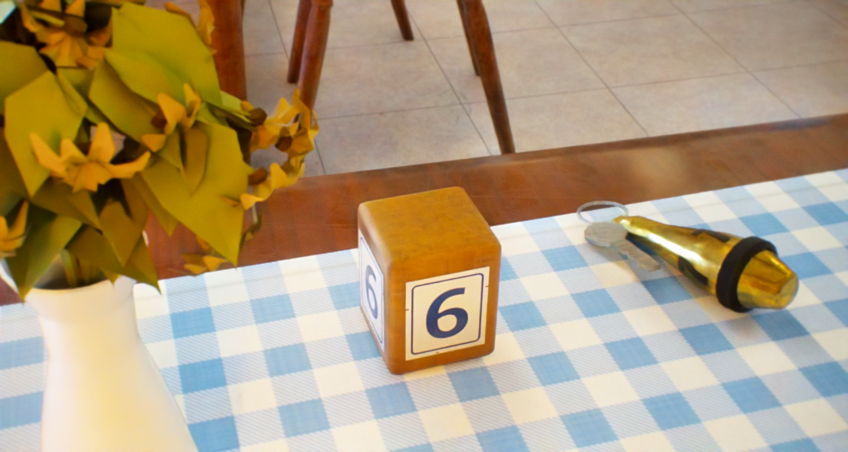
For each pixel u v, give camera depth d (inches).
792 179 23.06
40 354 18.33
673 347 18.52
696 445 16.63
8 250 10.25
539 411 17.21
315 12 73.14
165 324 18.98
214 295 19.67
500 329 18.89
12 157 9.72
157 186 9.99
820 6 104.42
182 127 10.13
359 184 22.88
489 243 16.91
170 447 13.68
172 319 19.10
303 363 18.13
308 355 18.30
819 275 20.25
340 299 19.58
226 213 10.20
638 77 92.11
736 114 86.60
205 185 10.22
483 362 18.17
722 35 99.11
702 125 85.11
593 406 17.31
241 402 17.36
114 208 10.87
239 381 17.77
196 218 10.07
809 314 19.29
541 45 97.46
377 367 18.05
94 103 9.78
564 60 94.88
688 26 100.81
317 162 80.20
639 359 18.26
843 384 17.80
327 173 78.99
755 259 18.63
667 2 105.52
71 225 10.23
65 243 10.21
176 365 18.09
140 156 10.02
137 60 10.22
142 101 9.92
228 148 10.38
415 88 90.38
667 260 20.14
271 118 11.36
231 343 18.56
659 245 20.20
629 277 20.16
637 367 18.09
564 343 18.59
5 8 10.42
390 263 16.52
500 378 17.84
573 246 20.99
